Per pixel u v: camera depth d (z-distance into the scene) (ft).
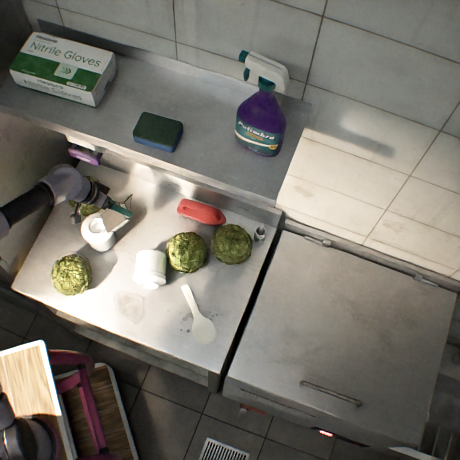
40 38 3.977
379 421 5.080
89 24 4.020
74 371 7.386
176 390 7.954
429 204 4.507
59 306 5.456
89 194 4.804
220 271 5.675
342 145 4.246
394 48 3.158
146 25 3.805
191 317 5.473
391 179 4.401
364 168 4.411
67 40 3.976
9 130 4.578
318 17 3.169
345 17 3.090
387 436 5.100
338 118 3.966
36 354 4.860
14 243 5.405
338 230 5.569
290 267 5.663
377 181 4.506
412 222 4.873
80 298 5.499
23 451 3.807
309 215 5.515
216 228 5.861
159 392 7.931
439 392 7.970
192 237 5.467
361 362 5.301
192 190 5.839
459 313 6.295
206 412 7.846
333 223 5.474
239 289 5.607
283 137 3.712
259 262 5.730
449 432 7.740
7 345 8.091
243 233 5.524
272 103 3.403
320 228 5.683
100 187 4.927
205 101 4.052
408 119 3.675
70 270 5.301
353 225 5.352
